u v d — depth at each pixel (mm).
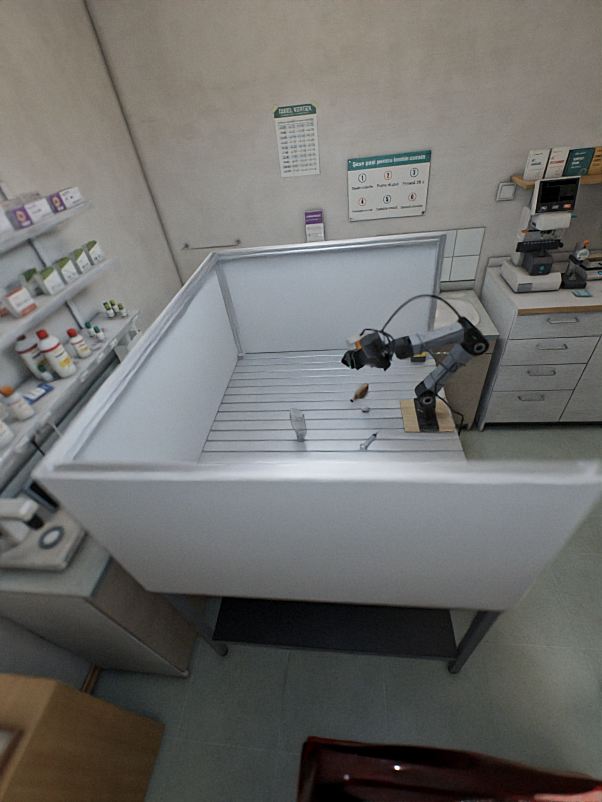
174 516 742
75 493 717
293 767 1268
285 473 627
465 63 1577
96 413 823
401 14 1498
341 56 1601
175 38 1612
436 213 1983
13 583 960
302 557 815
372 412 1513
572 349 1864
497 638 1488
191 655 1565
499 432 2318
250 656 1538
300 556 813
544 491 580
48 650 1316
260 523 730
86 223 1551
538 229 1682
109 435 909
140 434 1041
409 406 1503
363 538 733
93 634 1170
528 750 1235
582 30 1477
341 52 1592
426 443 1354
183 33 1599
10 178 1207
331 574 862
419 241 1482
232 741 1338
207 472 648
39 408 1110
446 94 1652
